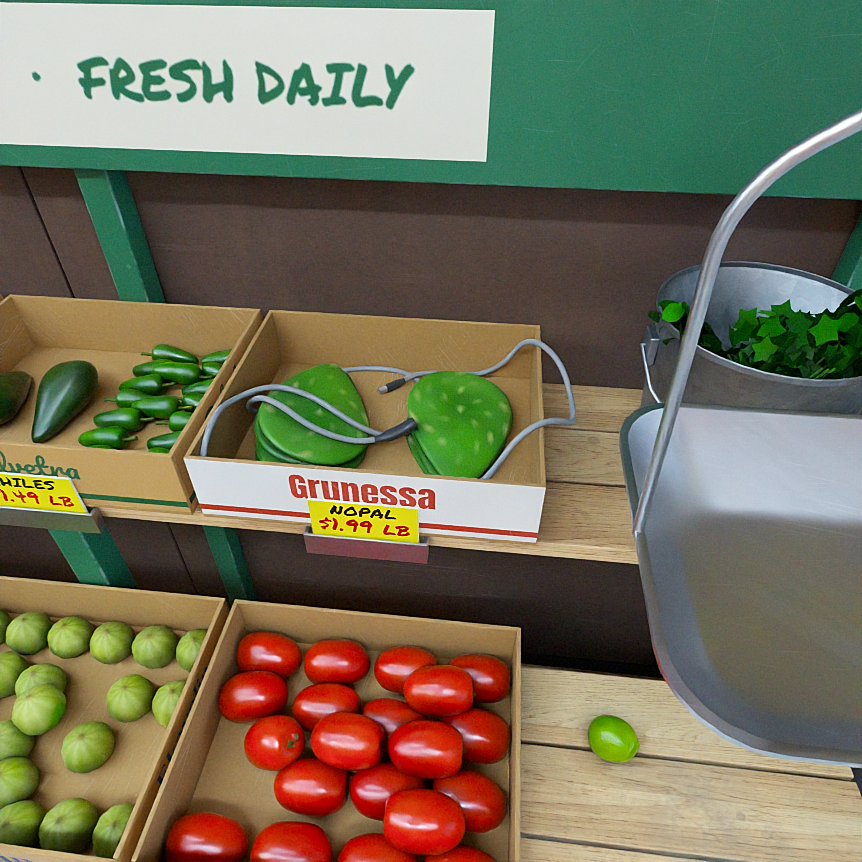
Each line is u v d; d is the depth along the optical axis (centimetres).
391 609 131.9
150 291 83.1
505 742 68.0
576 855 63.9
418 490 59.9
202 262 83.2
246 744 67.5
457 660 74.6
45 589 79.4
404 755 63.5
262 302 86.2
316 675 74.0
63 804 63.5
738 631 44.1
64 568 135.9
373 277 81.8
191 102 64.1
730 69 57.0
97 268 85.6
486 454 69.0
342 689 71.5
